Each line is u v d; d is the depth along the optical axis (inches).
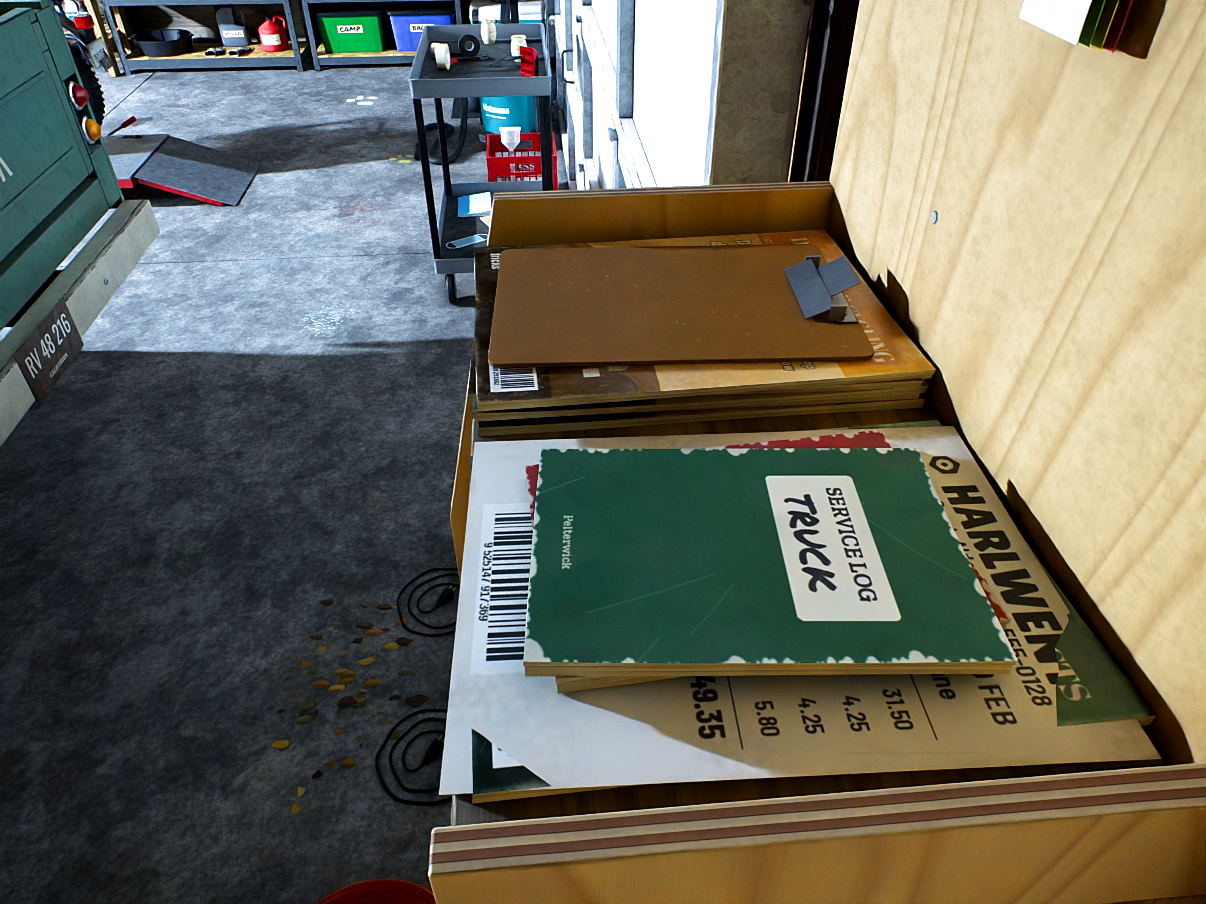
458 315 135.23
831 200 27.26
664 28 55.99
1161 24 12.94
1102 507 14.91
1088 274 14.93
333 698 79.66
